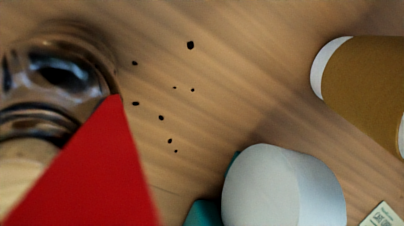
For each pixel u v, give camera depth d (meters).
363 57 0.142
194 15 0.145
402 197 0.287
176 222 0.196
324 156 0.222
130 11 0.134
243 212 0.161
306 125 0.202
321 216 0.133
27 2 0.119
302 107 0.194
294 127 0.199
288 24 0.165
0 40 0.121
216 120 0.174
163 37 0.144
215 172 0.191
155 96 0.155
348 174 0.241
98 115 0.055
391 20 0.190
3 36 0.121
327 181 0.146
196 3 0.143
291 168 0.138
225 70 0.163
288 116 0.193
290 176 0.137
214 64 0.159
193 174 0.185
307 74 0.184
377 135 0.135
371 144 0.236
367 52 0.142
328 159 0.225
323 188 0.141
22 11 0.120
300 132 0.203
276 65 0.173
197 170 0.185
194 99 0.164
